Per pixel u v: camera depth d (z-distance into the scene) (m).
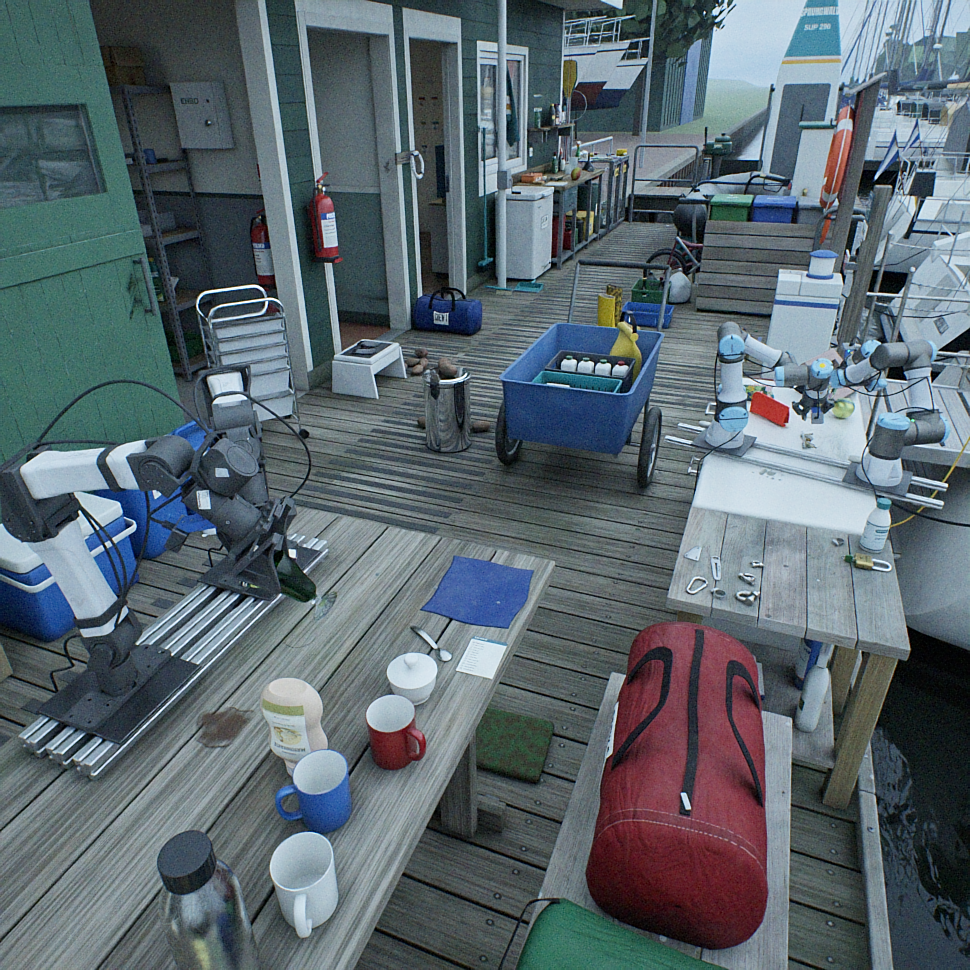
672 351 5.336
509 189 7.219
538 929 1.079
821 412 2.312
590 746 1.594
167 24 4.246
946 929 2.675
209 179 4.614
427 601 1.579
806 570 1.923
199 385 4.869
